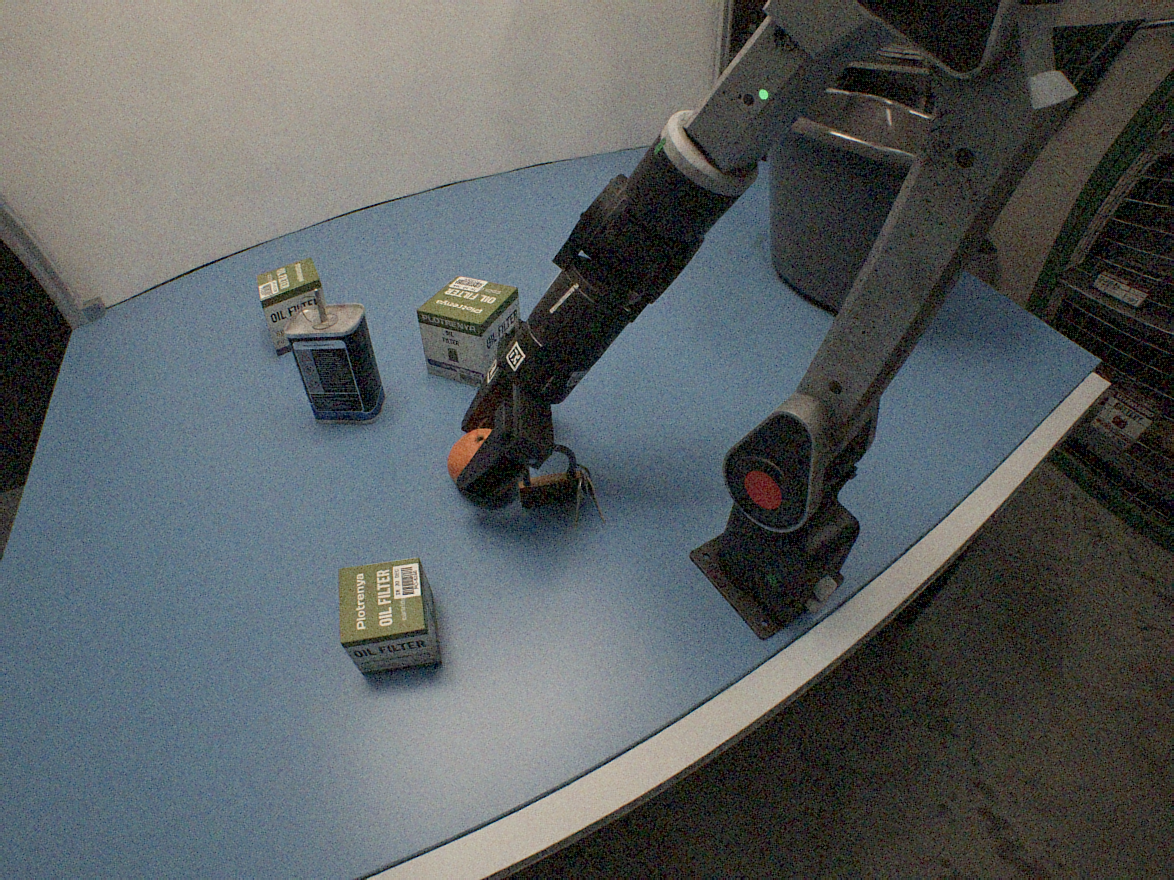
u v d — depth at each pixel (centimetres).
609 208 35.2
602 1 89.9
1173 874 83.0
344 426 56.1
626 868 86.9
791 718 106.7
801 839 88.8
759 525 38.2
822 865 84.8
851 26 18.6
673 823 92.8
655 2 94.8
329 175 87.8
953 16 14.9
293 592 42.8
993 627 117.2
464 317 55.2
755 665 39.4
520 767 34.3
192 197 76.2
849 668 113.6
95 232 69.7
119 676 35.9
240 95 70.5
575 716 36.9
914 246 22.3
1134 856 84.0
